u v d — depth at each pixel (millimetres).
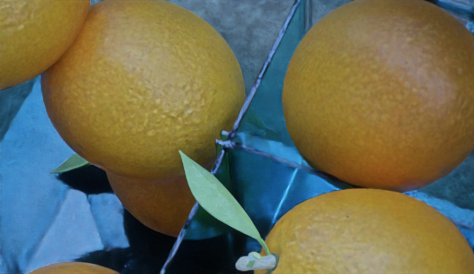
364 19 356
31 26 373
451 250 336
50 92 409
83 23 400
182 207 457
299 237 338
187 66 397
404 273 325
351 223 333
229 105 409
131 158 406
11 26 370
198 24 411
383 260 325
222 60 408
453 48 349
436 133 349
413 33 348
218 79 404
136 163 408
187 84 397
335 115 356
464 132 354
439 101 345
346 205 339
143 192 462
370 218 334
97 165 420
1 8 366
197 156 411
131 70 392
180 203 456
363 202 340
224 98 406
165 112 395
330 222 335
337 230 332
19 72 386
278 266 338
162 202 459
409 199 348
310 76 363
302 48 374
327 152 366
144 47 393
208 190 353
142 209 468
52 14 376
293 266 333
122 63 392
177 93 395
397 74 345
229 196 356
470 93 350
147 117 395
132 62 392
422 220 338
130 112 394
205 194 353
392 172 360
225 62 409
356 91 350
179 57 396
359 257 326
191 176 354
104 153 407
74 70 398
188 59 398
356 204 339
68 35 390
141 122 395
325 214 339
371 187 372
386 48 347
